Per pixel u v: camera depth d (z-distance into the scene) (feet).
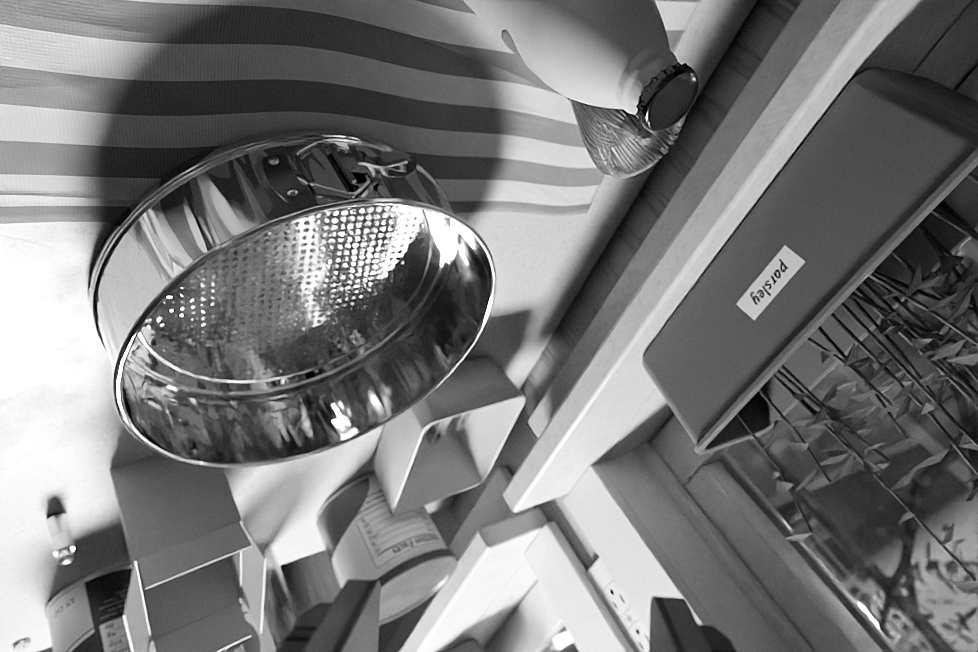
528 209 1.756
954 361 1.250
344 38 1.184
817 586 1.996
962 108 1.224
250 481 1.996
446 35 1.280
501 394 2.042
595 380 1.813
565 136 1.638
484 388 2.042
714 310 1.581
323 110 1.257
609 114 1.173
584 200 1.854
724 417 1.564
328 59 1.195
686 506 2.191
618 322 1.731
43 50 0.987
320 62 1.192
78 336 1.347
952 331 1.322
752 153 1.415
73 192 1.140
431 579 2.319
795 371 1.750
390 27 1.213
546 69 1.034
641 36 0.953
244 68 1.135
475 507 2.717
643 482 2.240
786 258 1.432
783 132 1.366
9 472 1.510
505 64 1.396
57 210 1.149
